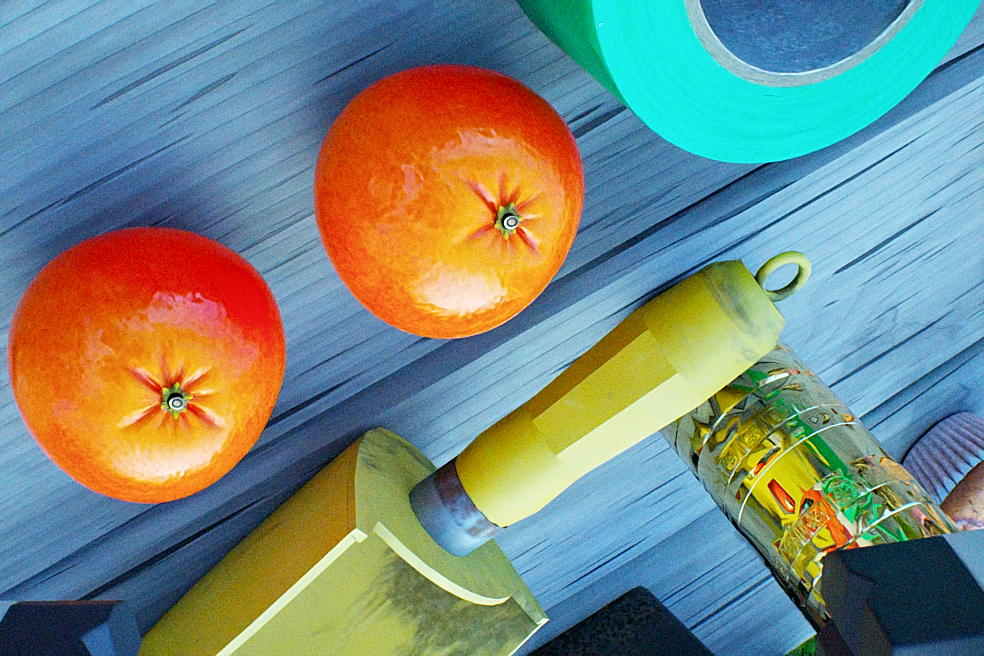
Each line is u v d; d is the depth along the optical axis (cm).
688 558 47.5
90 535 31.9
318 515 29.8
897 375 45.9
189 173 26.2
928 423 49.8
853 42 26.2
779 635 56.9
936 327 45.0
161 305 23.1
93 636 8.5
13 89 23.0
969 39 35.1
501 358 34.8
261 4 24.3
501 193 24.0
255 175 27.1
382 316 25.7
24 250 25.5
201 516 33.4
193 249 24.3
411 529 30.6
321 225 25.1
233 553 33.1
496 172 23.8
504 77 25.2
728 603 52.0
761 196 35.4
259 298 24.9
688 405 29.7
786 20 27.5
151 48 23.8
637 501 43.2
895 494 29.3
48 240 25.7
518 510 31.0
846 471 30.0
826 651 9.3
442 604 35.5
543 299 34.6
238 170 26.8
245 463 33.7
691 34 23.5
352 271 24.8
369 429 34.2
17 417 28.2
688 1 22.9
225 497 33.5
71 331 22.7
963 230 41.5
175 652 30.3
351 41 25.9
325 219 24.7
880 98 27.3
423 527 31.3
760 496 31.2
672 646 44.2
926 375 48.1
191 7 23.7
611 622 46.2
